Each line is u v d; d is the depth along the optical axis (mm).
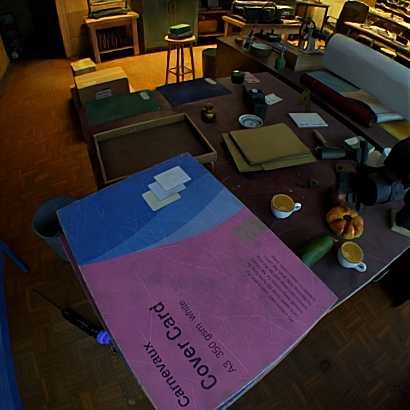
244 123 1010
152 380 313
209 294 400
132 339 348
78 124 2332
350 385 1022
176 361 332
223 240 467
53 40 4491
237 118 1048
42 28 5482
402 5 4067
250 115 1029
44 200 1706
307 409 964
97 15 3000
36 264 1385
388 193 457
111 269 420
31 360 1036
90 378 1024
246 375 322
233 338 356
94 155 868
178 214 501
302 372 1081
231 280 417
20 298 1239
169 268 427
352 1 3315
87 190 1783
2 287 961
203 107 1096
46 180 1835
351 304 1305
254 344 351
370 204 472
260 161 825
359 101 1221
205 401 298
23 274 1334
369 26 3224
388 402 942
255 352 343
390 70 956
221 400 299
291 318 376
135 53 3556
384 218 733
